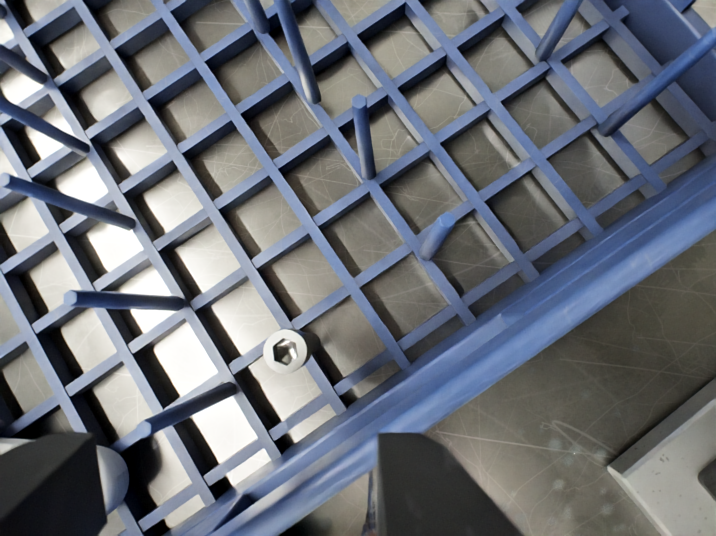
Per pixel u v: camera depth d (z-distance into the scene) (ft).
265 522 0.407
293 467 0.594
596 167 0.753
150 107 0.782
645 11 0.720
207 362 0.754
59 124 0.836
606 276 0.418
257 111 0.797
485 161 0.767
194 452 0.713
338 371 0.736
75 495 0.289
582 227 0.712
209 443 0.735
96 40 0.808
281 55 0.778
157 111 0.814
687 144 0.709
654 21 0.716
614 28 0.741
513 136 0.730
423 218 0.761
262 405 0.737
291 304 0.757
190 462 0.694
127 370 0.762
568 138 0.724
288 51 0.822
